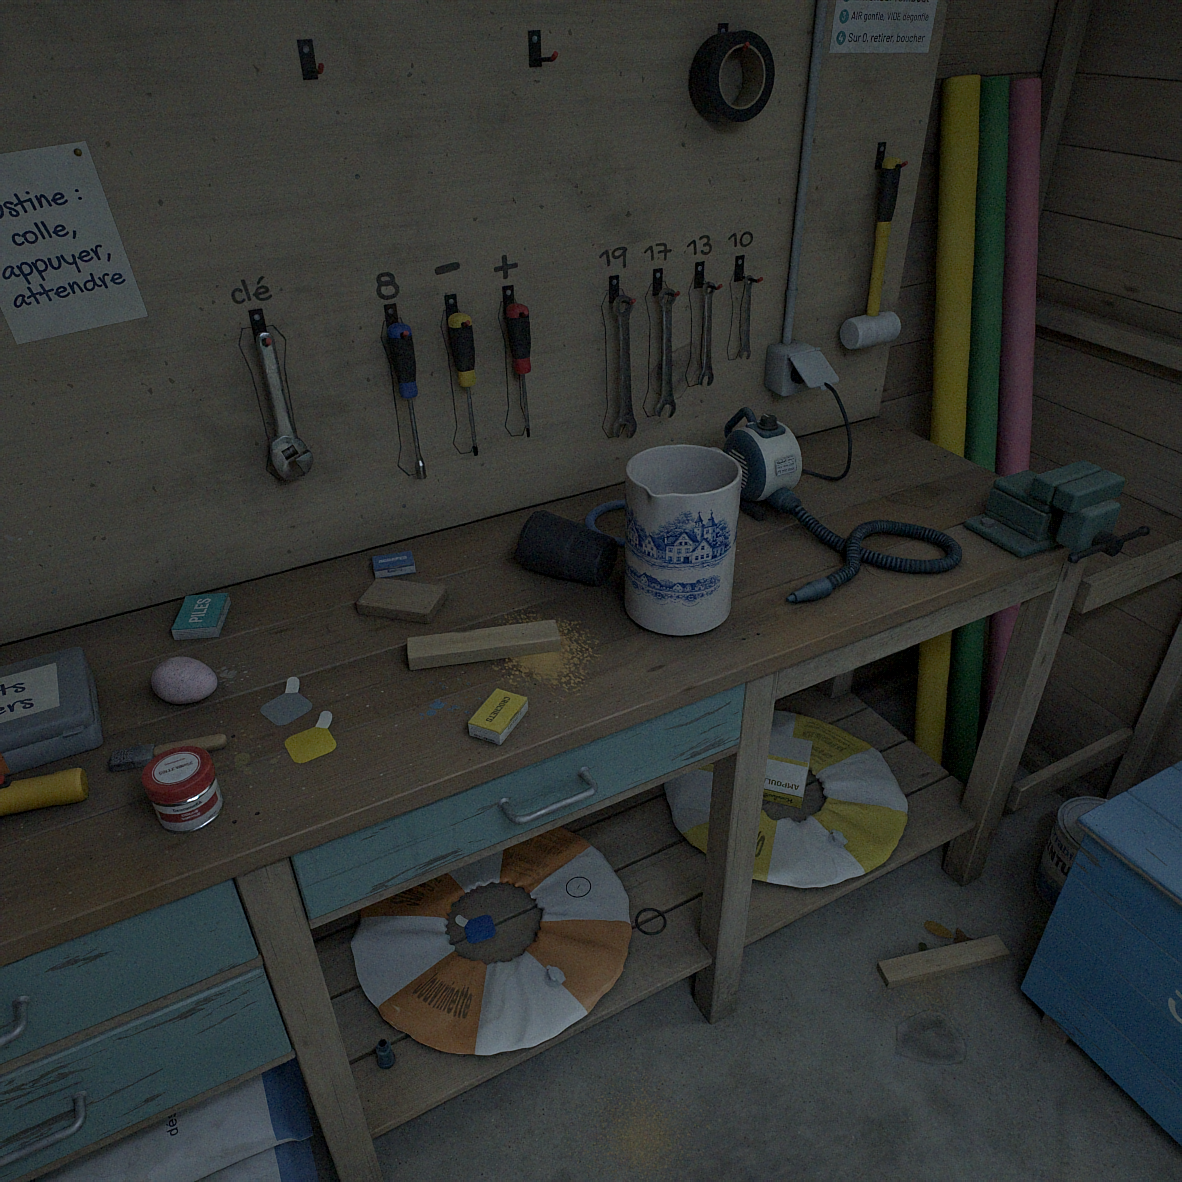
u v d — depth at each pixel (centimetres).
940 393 179.6
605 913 165.1
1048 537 142.1
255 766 105.4
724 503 114.7
